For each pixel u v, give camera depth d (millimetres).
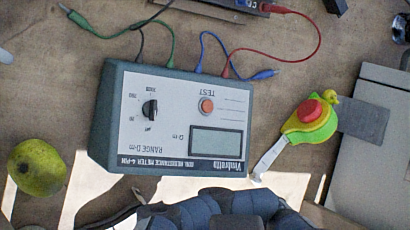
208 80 707
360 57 935
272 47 813
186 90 686
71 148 667
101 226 689
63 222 683
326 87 901
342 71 915
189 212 222
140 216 212
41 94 629
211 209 230
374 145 874
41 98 630
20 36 597
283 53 829
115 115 628
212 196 237
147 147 652
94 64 659
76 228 696
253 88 755
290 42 832
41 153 584
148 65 664
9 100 607
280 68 832
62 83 641
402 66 884
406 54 880
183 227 217
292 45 835
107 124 633
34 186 574
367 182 877
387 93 863
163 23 694
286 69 840
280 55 826
